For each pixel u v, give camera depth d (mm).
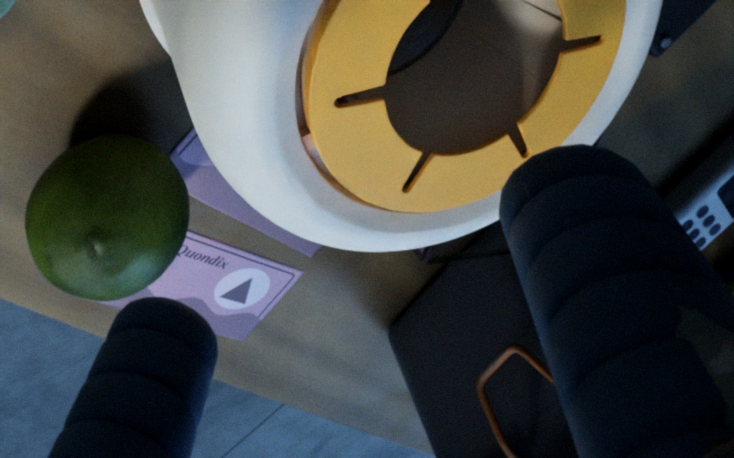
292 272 352
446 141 169
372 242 152
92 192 218
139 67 267
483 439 306
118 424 61
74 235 214
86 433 60
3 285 296
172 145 290
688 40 370
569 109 151
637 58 152
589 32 142
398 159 140
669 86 383
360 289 377
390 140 137
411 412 462
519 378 308
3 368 1523
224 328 356
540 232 51
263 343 373
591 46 144
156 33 221
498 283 349
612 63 149
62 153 248
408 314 390
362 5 120
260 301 354
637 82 372
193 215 312
